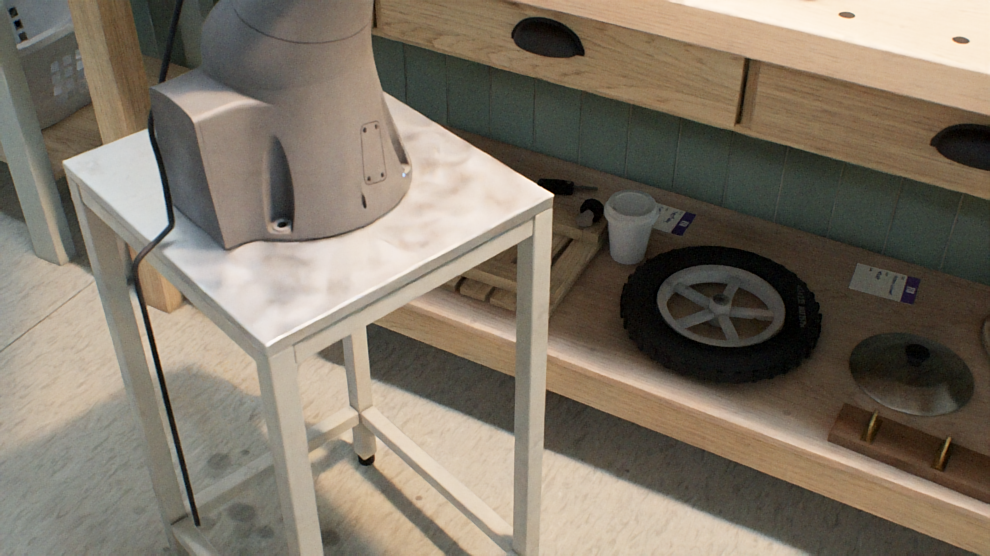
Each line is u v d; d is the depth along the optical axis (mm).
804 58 1232
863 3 1263
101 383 2079
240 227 1159
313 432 1802
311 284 1120
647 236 1927
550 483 1897
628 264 1958
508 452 1951
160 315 2228
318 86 1112
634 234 1907
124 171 1275
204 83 1123
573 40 1426
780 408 1690
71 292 2282
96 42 1877
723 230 2037
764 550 1791
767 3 1262
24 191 2254
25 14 2539
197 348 2154
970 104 1171
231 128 1111
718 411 1685
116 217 1227
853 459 1612
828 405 1695
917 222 1971
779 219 2106
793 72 1309
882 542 1804
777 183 2065
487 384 2080
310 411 2025
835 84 1292
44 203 2251
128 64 1925
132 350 1456
